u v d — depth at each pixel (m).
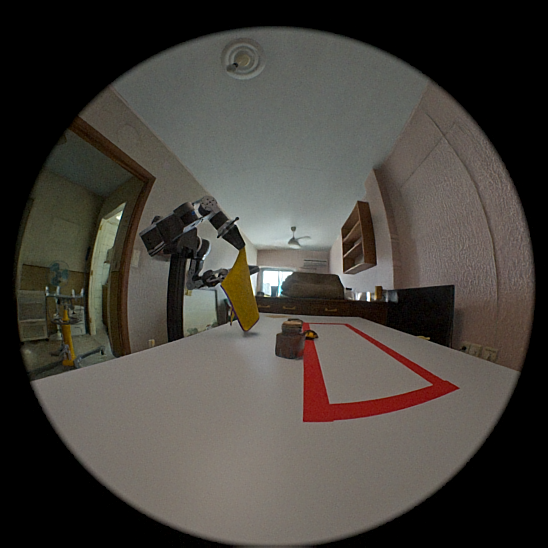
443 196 0.517
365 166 1.345
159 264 1.455
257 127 1.003
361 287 2.390
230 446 0.088
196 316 2.163
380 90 0.342
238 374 0.249
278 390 0.207
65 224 0.799
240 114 0.817
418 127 0.432
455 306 0.525
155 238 0.337
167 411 0.112
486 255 0.279
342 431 0.107
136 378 0.147
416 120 0.406
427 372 0.174
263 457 0.079
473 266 0.379
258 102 0.689
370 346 0.405
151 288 1.353
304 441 0.100
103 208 1.411
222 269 0.799
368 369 0.256
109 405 0.073
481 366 0.098
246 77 0.423
